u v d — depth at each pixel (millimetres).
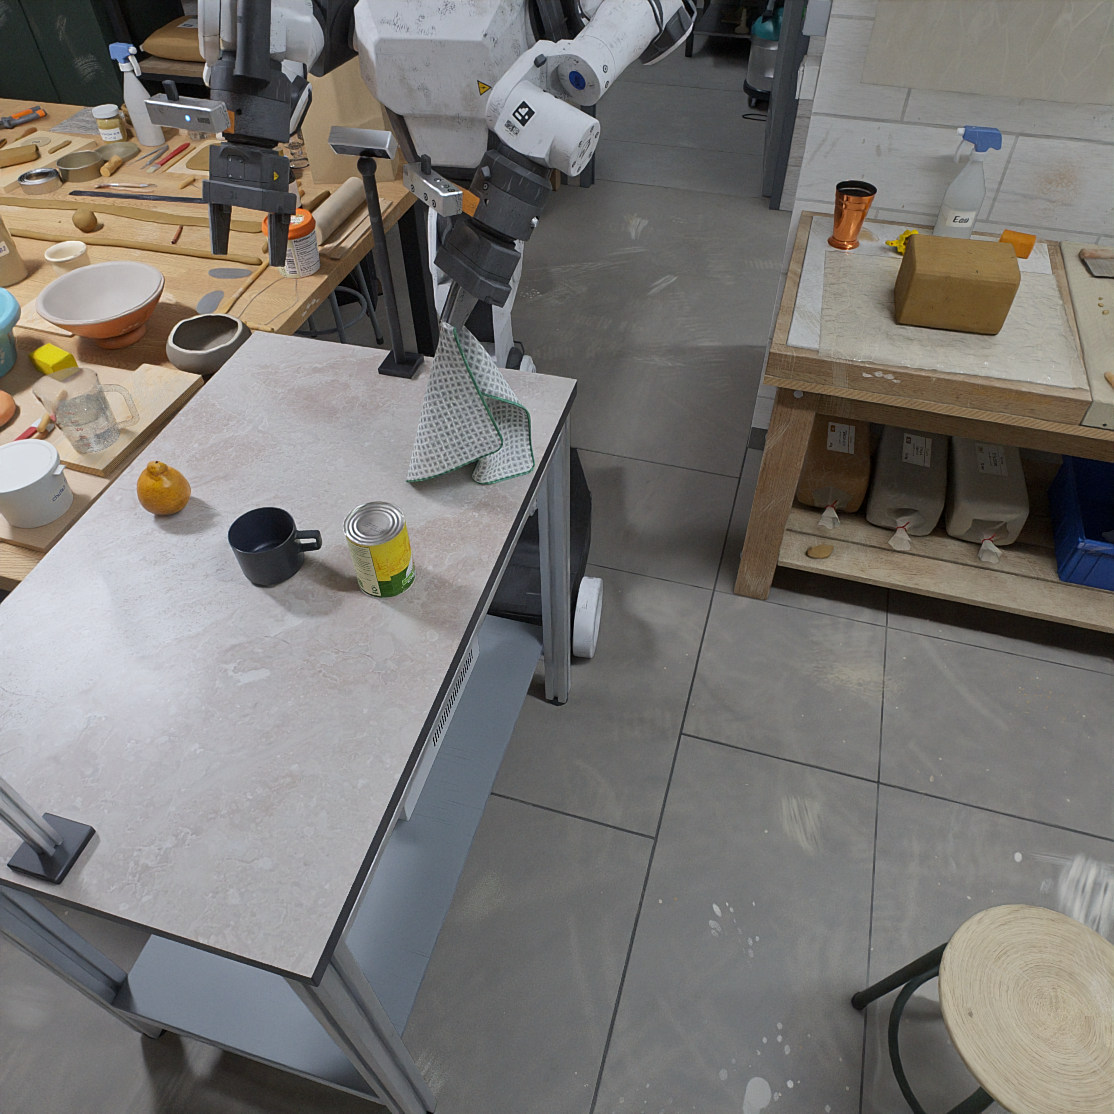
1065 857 1771
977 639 2162
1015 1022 1140
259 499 1225
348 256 1943
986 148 1816
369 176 1199
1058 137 1843
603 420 2795
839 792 1881
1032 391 1593
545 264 3505
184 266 1919
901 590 2277
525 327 3183
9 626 1071
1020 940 1212
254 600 1094
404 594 1097
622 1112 1475
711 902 1721
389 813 908
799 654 2139
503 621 1924
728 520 2468
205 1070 1528
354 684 1003
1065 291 1834
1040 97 1725
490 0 1240
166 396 1532
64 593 1108
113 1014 1465
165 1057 1543
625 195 3934
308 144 2128
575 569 2118
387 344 3120
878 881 1744
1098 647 2138
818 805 1861
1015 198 1955
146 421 1483
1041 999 1159
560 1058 1534
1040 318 1748
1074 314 1775
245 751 944
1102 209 1917
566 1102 1487
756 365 2993
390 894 1506
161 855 863
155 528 1187
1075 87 1694
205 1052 1548
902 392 1673
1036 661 2112
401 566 1067
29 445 1334
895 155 1966
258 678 1011
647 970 1634
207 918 820
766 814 1849
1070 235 1975
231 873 850
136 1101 1496
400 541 1042
